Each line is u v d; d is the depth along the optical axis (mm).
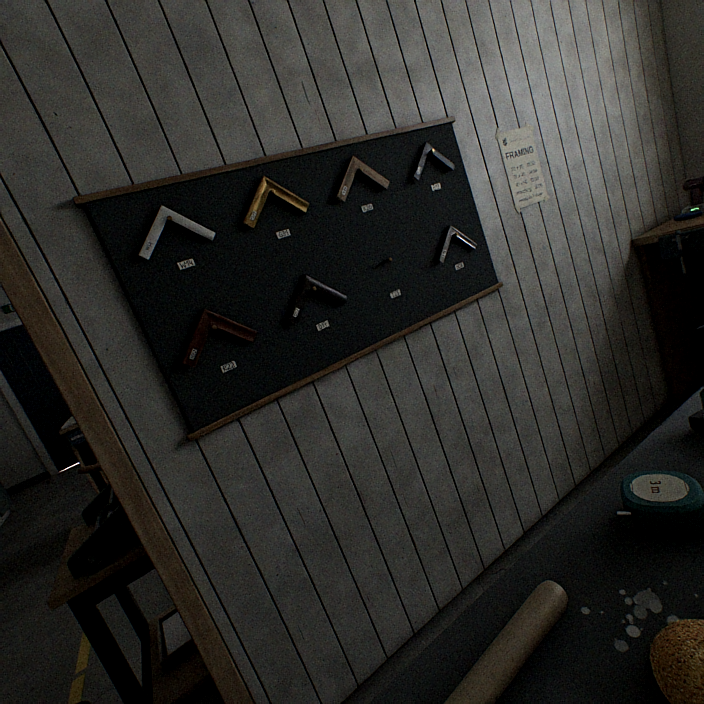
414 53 1426
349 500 1325
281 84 1206
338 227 1278
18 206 928
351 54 1312
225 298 1121
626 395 2049
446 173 1476
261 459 1189
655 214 2153
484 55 1578
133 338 1033
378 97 1360
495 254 1617
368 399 1354
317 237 1245
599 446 1949
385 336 1362
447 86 1496
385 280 1360
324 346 1260
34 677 1995
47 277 951
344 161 1285
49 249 952
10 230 921
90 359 991
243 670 1172
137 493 1036
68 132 968
